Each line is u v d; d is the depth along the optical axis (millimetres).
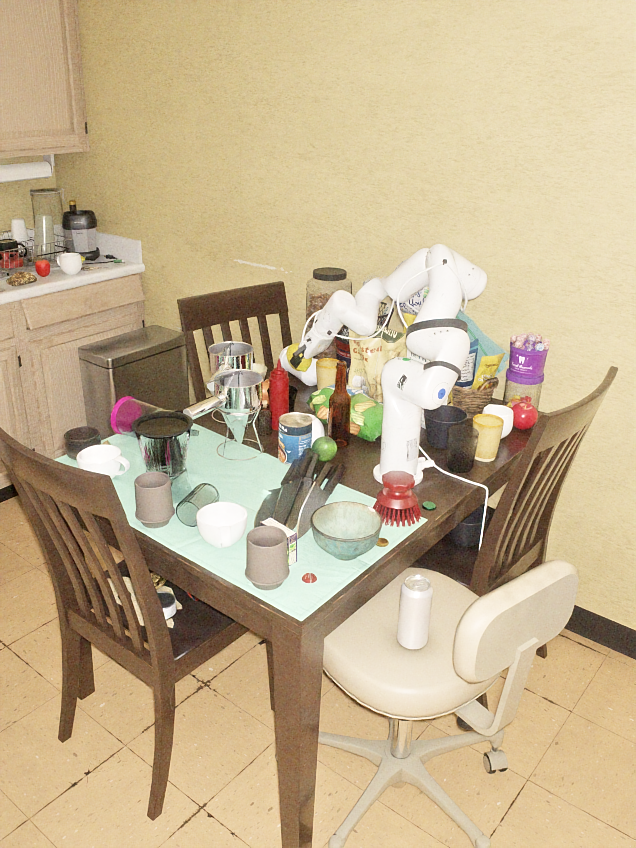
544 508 2191
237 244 2910
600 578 2366
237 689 2228
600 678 2288
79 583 1803
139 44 2900
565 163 2025
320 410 2147
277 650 1457
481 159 2174
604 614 2398
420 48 2180
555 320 2189
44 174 3265
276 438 2075
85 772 1942
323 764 1986
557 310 2175
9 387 2965
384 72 2279
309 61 2436
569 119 1980
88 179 3374
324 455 1904
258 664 2327
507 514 1822
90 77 3145
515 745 2050
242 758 1998
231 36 2604
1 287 2908
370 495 1801
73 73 3107
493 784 1933
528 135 2064
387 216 2440
